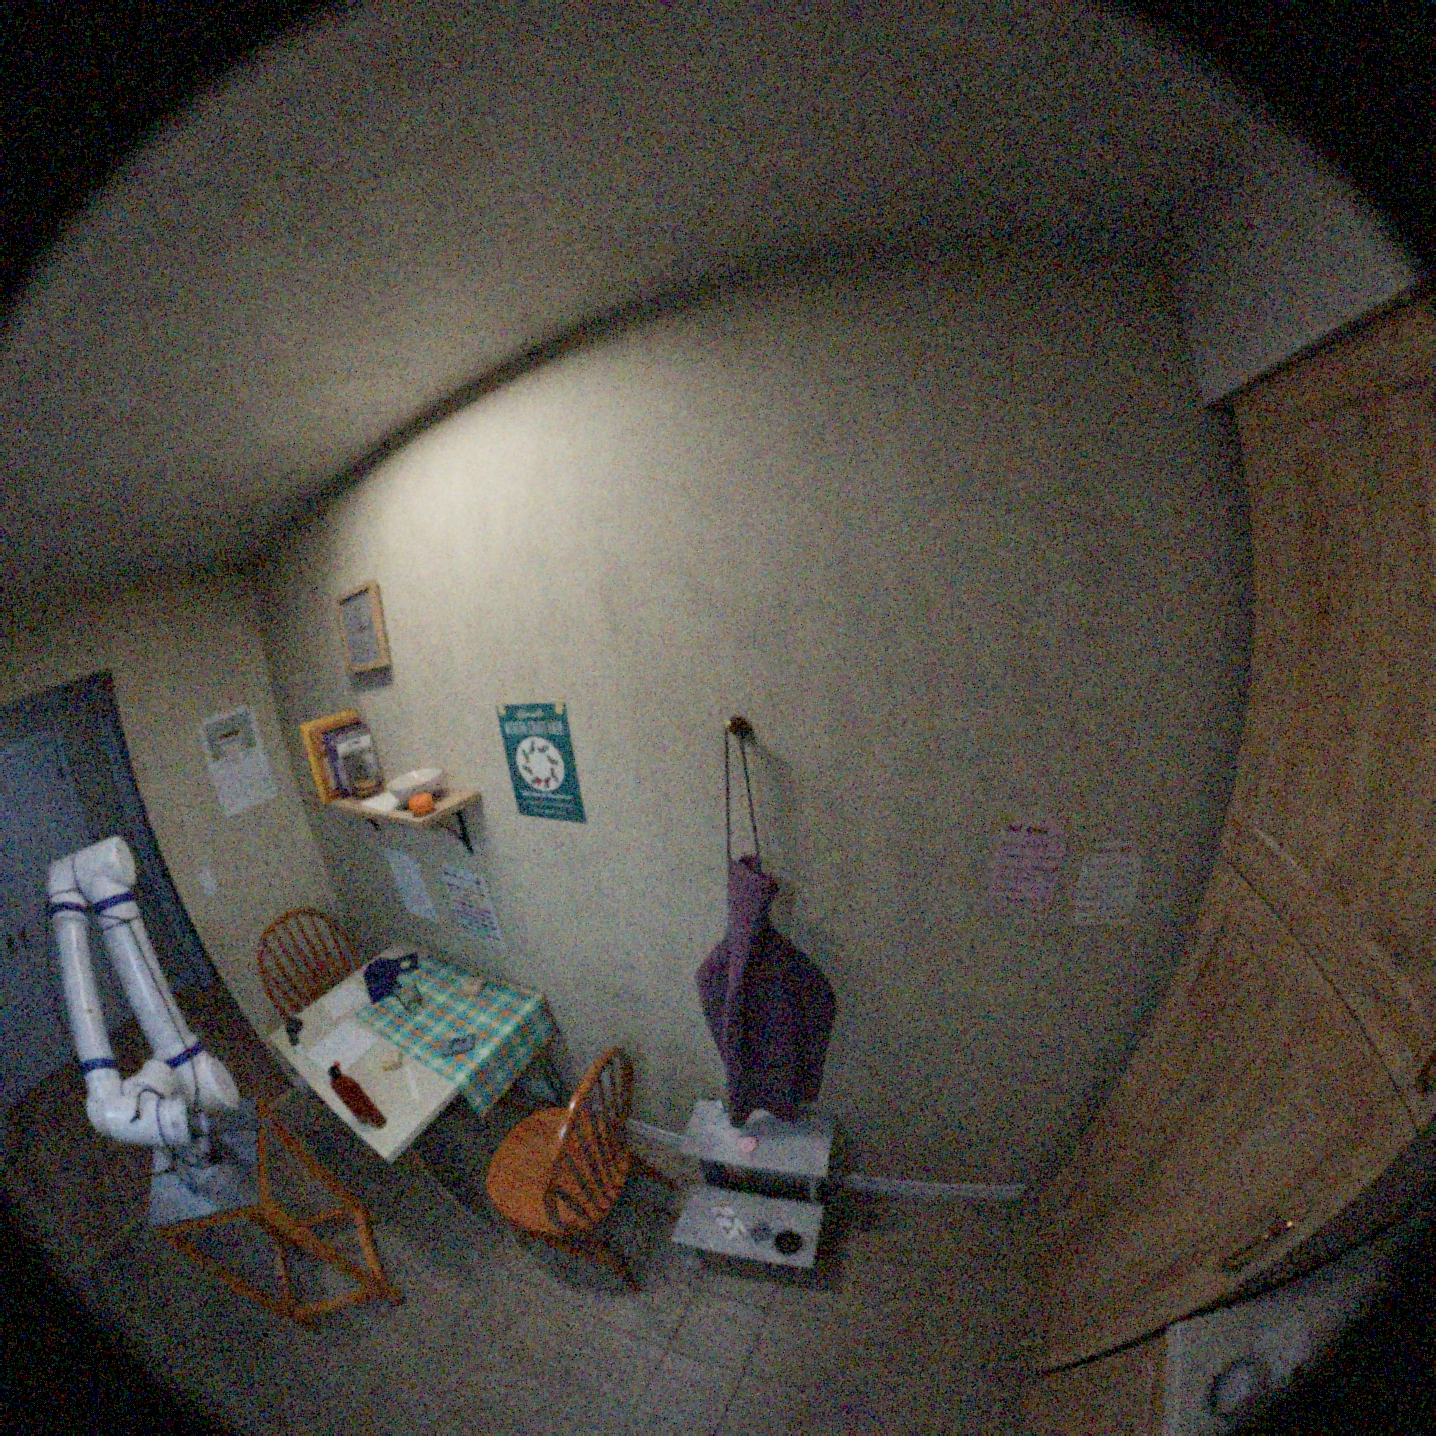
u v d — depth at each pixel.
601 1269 0.961
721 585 0.792
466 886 1.333
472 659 1.043
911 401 0.593
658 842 1.004
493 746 1.099
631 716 0.932
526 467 0.845
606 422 0.762
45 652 0.555
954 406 0.573
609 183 0.344
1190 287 0.293
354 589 1.099
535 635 0.957
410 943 1.598
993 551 0.626
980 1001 0.855
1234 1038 0.396
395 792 1.032
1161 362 0.410
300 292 0.330
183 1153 0.425
